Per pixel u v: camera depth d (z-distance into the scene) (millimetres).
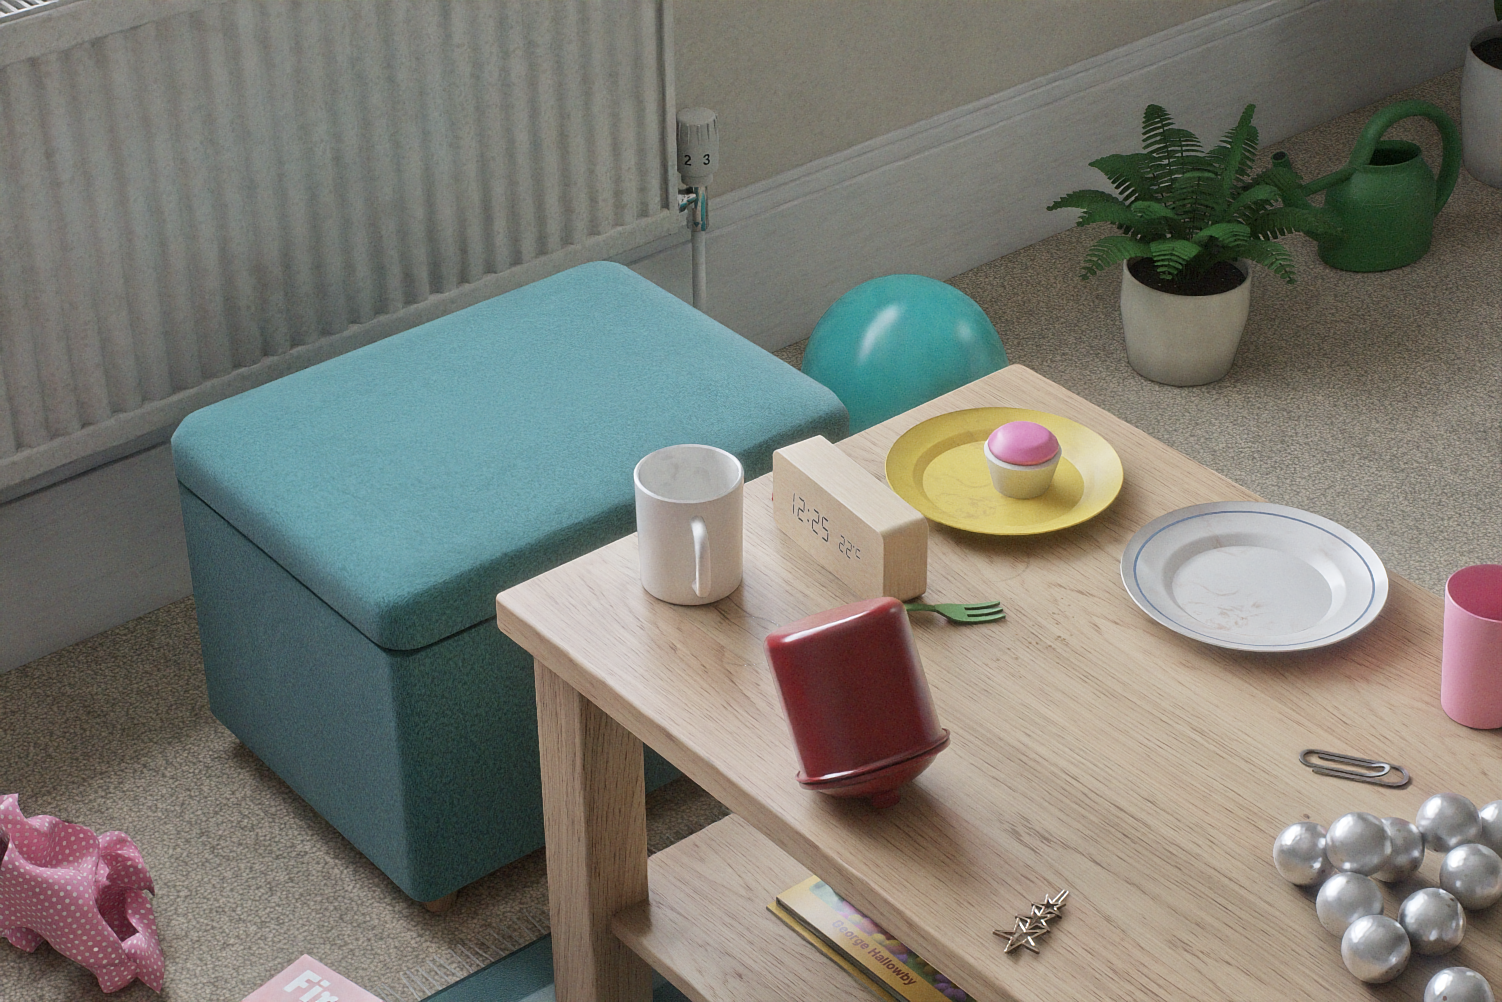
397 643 2265
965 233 3434
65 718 2720
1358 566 2118
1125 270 3204
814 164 3230
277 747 2539
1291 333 3331
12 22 2403
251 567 2437
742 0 3059
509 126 2814
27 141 2463
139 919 2389
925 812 1904
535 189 2875
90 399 2625
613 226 2966
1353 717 1987
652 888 2281
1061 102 3446
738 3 3057
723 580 2106
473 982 2393
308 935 2453
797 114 3188
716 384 2499
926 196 3360
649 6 2859
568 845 2221
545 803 2227
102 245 2560
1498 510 3005
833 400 2496
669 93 2925
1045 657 2052
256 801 2610
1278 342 3313
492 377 2510
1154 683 2023
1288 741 1965
